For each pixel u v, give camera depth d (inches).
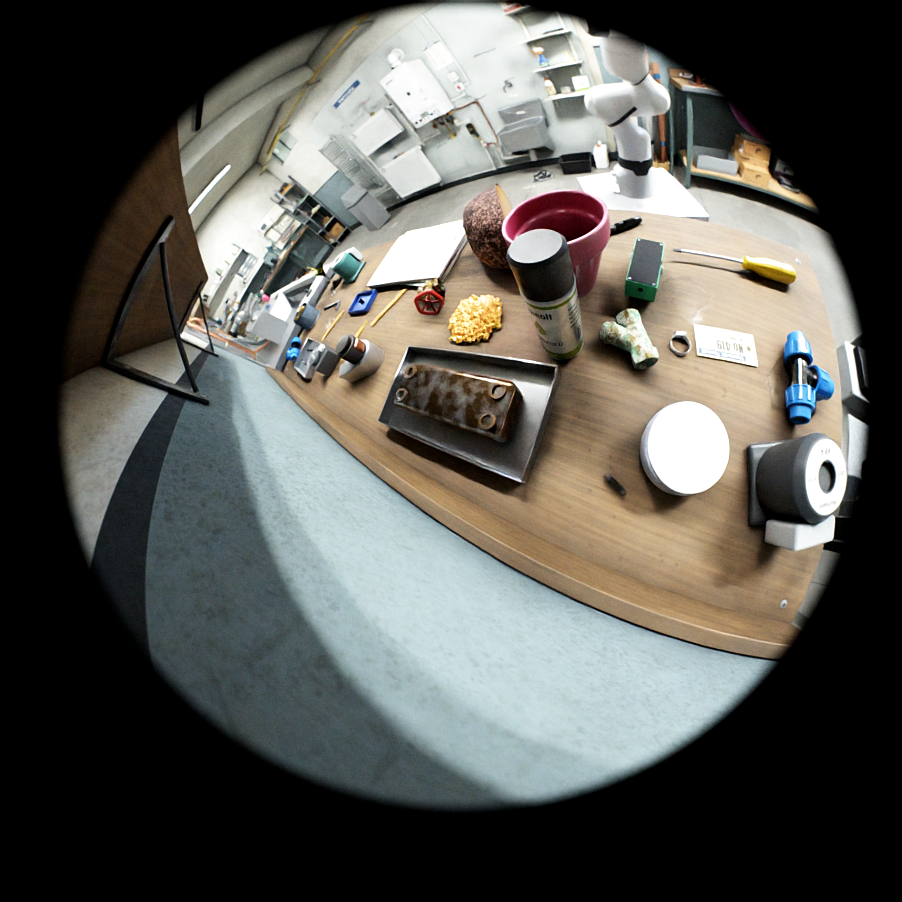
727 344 7.54
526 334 13.65
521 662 3.18
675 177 40.71
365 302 24.65
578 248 8.35
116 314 3.04
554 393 11.52
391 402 16.57
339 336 25.61
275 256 136.72
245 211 101.34
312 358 22.36
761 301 6.49
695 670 2.24
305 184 114.55
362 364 18.29
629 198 20.41
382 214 122.83
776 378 5.73
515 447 11.90
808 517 2.33
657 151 41.09
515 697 2.26
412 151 78.28
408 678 2.28
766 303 6.28
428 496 10.16
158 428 3.96
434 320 17.93
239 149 52.74
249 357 32.48
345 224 160.14
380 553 5.69
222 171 55.05
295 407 18.20
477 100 48.95
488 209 12.42
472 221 13.27
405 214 116.54
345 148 80.24
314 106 51.29
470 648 3.36
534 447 10.61
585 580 6.42
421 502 10.14
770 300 6.11
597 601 5.72
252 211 105.58
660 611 4.63
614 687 2.38
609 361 10.83
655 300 10.17
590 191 23.78
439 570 6.02
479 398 11.70
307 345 29.45
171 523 2.25
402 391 14.48
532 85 36.90
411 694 1.99
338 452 12.81
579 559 8.37
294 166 95.65
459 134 67.95
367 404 18.91
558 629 4.49
